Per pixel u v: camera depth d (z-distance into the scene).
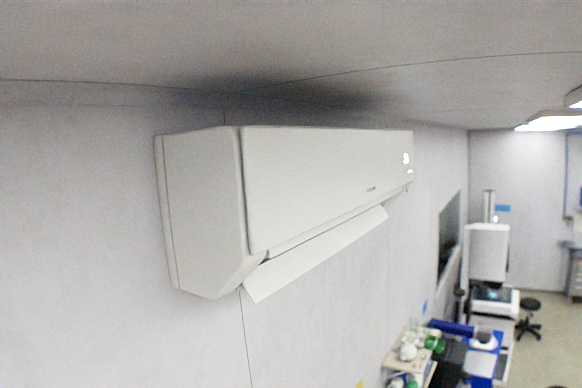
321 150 0.684
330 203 0.721
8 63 0.306
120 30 0.290
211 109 0.747
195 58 0.433
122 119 0.564
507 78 0.644
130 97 0.570
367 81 0.702
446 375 2.256
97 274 0.524
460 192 4.670
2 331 0.376
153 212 0.626
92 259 0.518
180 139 0.574
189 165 0.568
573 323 3.923
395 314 2.004
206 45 0.380
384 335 1.843
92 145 0.518
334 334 1.293
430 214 2.751
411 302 2.339
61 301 0.465
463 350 2.333
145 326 0.602
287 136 0.585
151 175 0.622
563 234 4.797
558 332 3.816
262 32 0.352
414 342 2.010
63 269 0.473
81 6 0.221
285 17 0.310
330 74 0.614
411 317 2.376
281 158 0.572
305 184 0.636
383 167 1.000
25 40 0.257
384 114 1.645
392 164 1.073
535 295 4.998
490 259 3.541
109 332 0.536
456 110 1.516
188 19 0.291
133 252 0.588
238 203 0.516
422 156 2.452
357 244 1.448
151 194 0.622
